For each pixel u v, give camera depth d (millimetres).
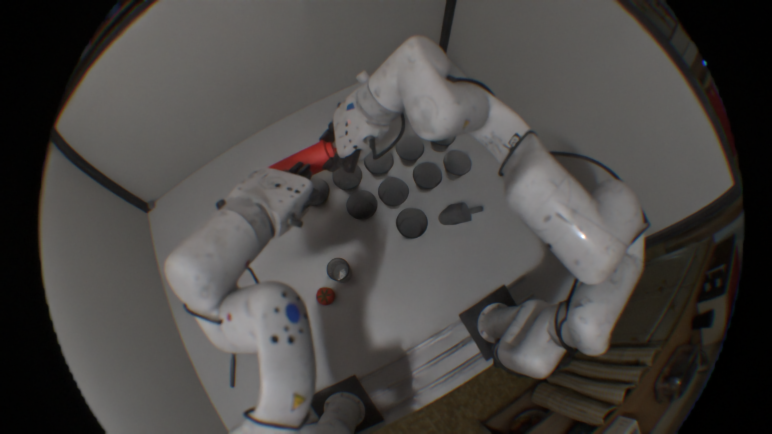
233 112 944
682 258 1158
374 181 1050
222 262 274
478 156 1084
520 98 981
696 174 419
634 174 658
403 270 964
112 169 717
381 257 975
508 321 698
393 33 1010
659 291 1158
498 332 754
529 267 967
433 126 347
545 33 688
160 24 457
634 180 667
